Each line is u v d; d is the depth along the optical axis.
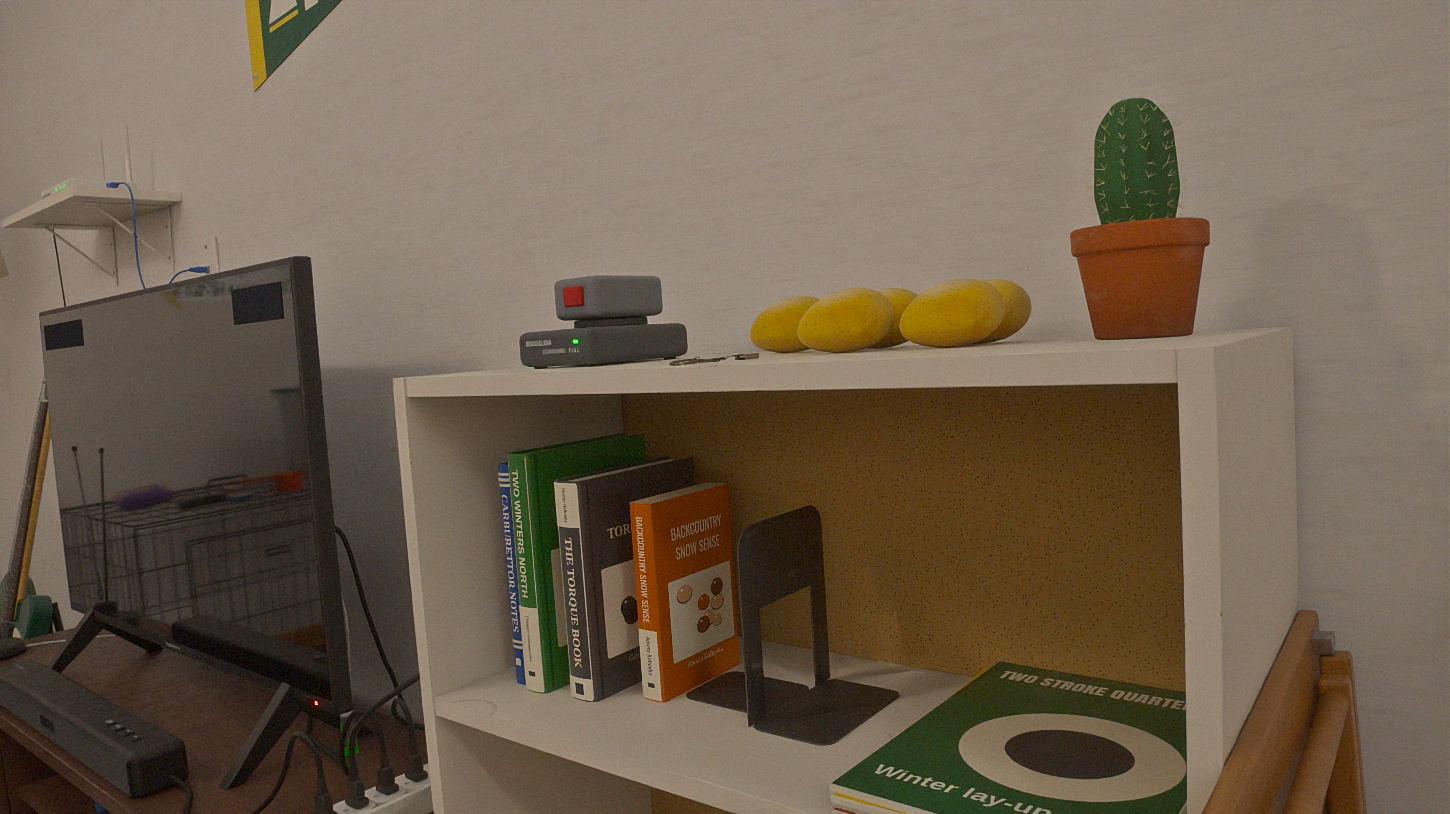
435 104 1.281
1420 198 0.632
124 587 1.552
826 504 0.933
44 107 2.228
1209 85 0.708
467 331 1.279
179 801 1.122
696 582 0.878
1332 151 0.662
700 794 0.689
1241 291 0.707
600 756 0.752
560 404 1.019
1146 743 0.648
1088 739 0.662
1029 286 0.807
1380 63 0.639
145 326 1.402
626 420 1.089
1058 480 0.790
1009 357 0.520
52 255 2.266
